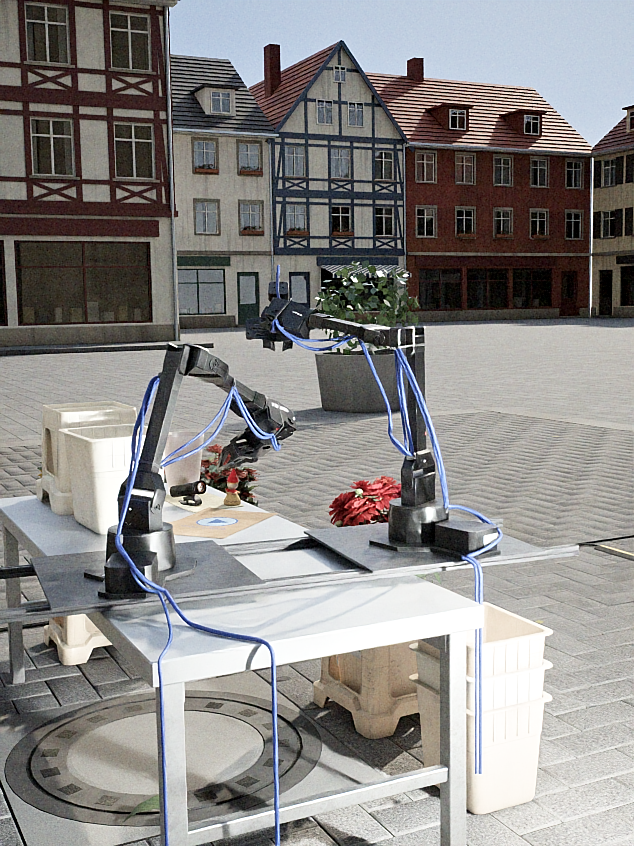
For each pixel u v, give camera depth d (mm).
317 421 9230
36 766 2378
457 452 7190
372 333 2128
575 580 3872
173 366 1993
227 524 2486
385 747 2443
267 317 2311
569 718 2597
